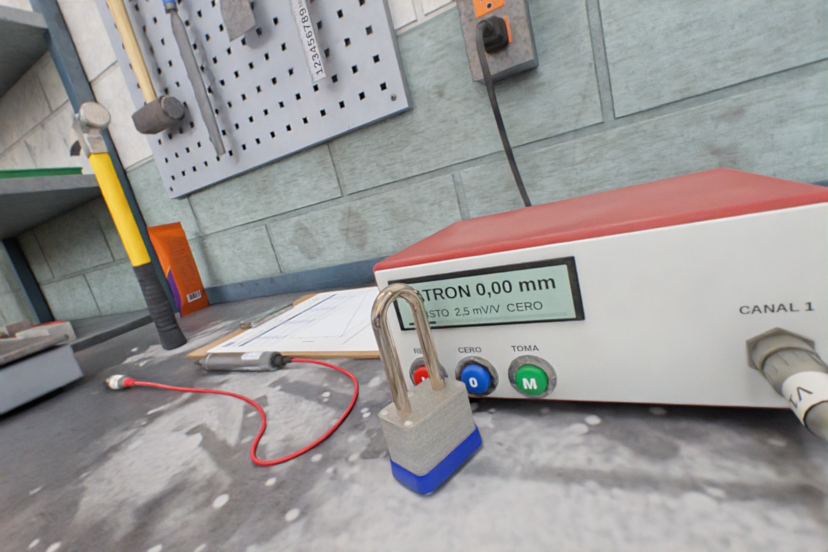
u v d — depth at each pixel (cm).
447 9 49.7
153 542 18.3
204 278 88.7
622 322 17.1
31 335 82.1
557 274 17.5
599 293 17.1
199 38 66.5
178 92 72.5
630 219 16.6
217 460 23.9
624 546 12.7
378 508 16.9
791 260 13.9
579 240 16.9
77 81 83.8
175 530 18.7
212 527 18.3
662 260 15.7
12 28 77.9
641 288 16.3
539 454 17.6
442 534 14.8
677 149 43.2
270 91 63.1
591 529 13.5
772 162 40.0
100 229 102.5
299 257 73.6
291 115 62.7
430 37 51.4
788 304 14.3
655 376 17.1
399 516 16.2
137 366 50.8
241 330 54.0
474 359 20.7
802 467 13.8
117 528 20.0
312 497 18.6
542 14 45.1
